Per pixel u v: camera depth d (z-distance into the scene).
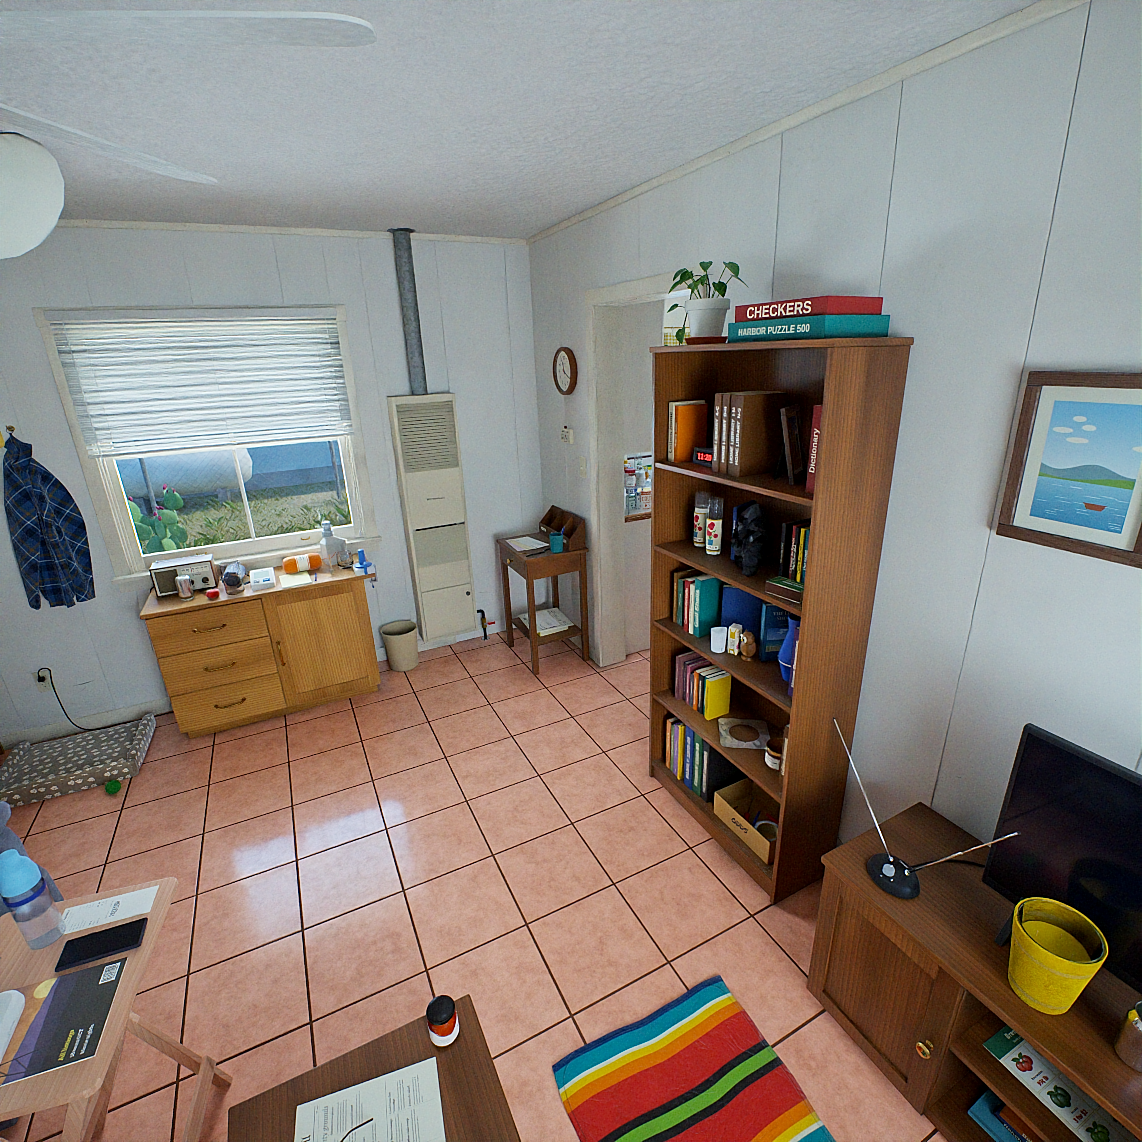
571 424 3.407
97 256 2.616
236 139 1.749
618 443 3.227
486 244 3.364
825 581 1.644
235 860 2.277
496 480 3.808
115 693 3.157
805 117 1.673
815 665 1.734
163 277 2.747
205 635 2.883
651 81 1.482
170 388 2.841
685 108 1.659
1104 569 1.260
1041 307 1.273
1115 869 1.106
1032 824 1.234
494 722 3.111
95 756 2.819
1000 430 1.396
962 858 1.496
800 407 1.881
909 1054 1.392
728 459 1.907
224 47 1.237
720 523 2.093
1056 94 1.173
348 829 2.419
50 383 2.669
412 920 2.014
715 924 1.963
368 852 2.302
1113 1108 0.980
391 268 3.179
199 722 2.986
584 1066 1.564
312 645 3.147
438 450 3.446
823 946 1.589
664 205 2.327
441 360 3.438
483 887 2.133
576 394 3.285
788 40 1.300
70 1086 0.975
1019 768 1.239
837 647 1.758
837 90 1.560
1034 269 1.271
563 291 3.198
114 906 1.318
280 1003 1.751
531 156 2.020
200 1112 1.408
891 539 1.712
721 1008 1.693
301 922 2.015
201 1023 1.698
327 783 2.691
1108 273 1.158
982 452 1.442
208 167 1.979
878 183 1.544
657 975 1.805
